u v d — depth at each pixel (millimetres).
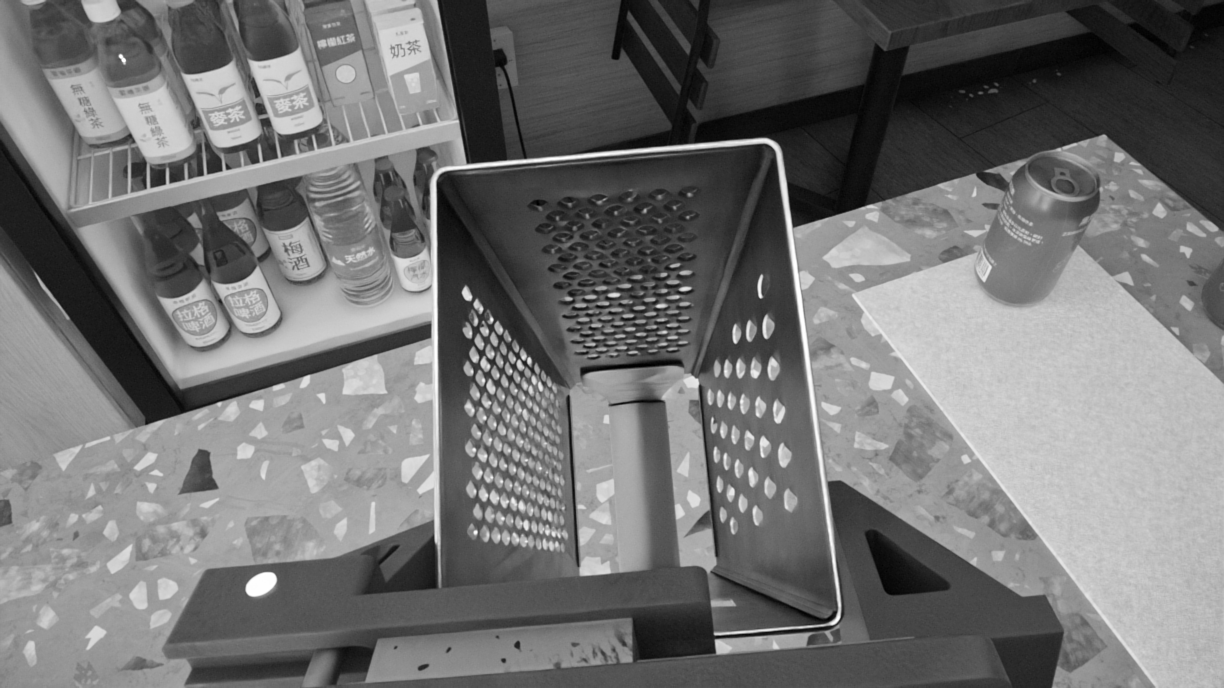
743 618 187
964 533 586
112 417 1411
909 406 654
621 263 248
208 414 657
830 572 168
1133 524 585
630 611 128
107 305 1090
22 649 541
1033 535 584
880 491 608
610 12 1753
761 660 117
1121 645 535
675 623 130
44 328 1235
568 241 233
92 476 623
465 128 1085
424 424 649
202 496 611
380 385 673
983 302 716
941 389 660
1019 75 2319
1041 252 654
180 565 578
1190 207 794
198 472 624
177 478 621
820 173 2065
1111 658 530
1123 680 521
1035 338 691
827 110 2169
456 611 132
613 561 577
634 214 221
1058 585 561
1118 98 2250
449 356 193
